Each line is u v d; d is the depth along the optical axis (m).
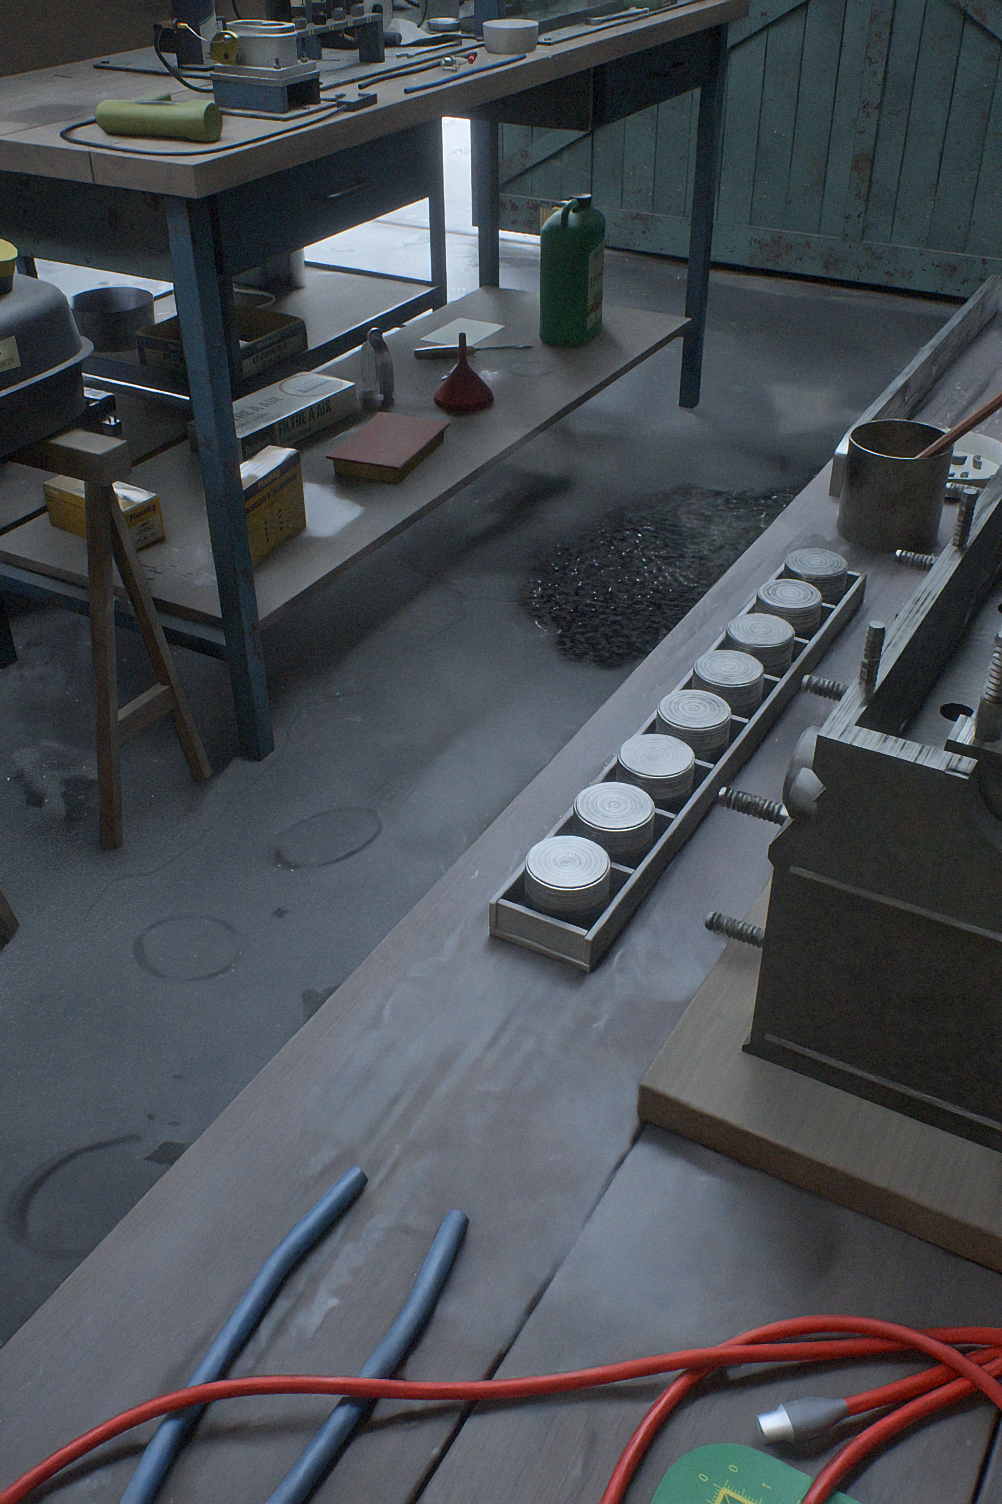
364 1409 0.400
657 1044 0.520
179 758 2.204
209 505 1.957
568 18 2.500
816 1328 0.417
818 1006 0.464
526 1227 0.455
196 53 2.137
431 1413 0.403
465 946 0.565
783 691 0.696
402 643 2.493
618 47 2.485
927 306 4.060
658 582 2.674
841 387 3.524
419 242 4.674
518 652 2.464
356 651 2.471
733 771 0.656
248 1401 0.407
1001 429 1.009
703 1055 0.492
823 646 0.744
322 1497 0.384
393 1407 0.405
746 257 4.279
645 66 2.691
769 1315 0.428
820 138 4.017
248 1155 0.480
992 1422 0.400
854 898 0.433
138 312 3.152
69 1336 0.424
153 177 1.688
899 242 4.052
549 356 3.081
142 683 2.388
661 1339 0.422
